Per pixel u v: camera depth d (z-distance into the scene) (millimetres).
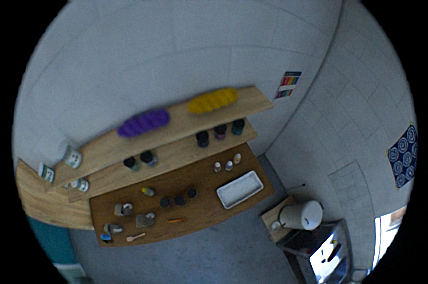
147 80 392
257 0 232
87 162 375
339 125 725
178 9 219
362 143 512
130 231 733
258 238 1421
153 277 962
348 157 681
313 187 1196
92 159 385
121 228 729
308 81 815
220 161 1117
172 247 1324
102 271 680
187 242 1389
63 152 253
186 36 315
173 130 471
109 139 443
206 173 1056
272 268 1101
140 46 274
